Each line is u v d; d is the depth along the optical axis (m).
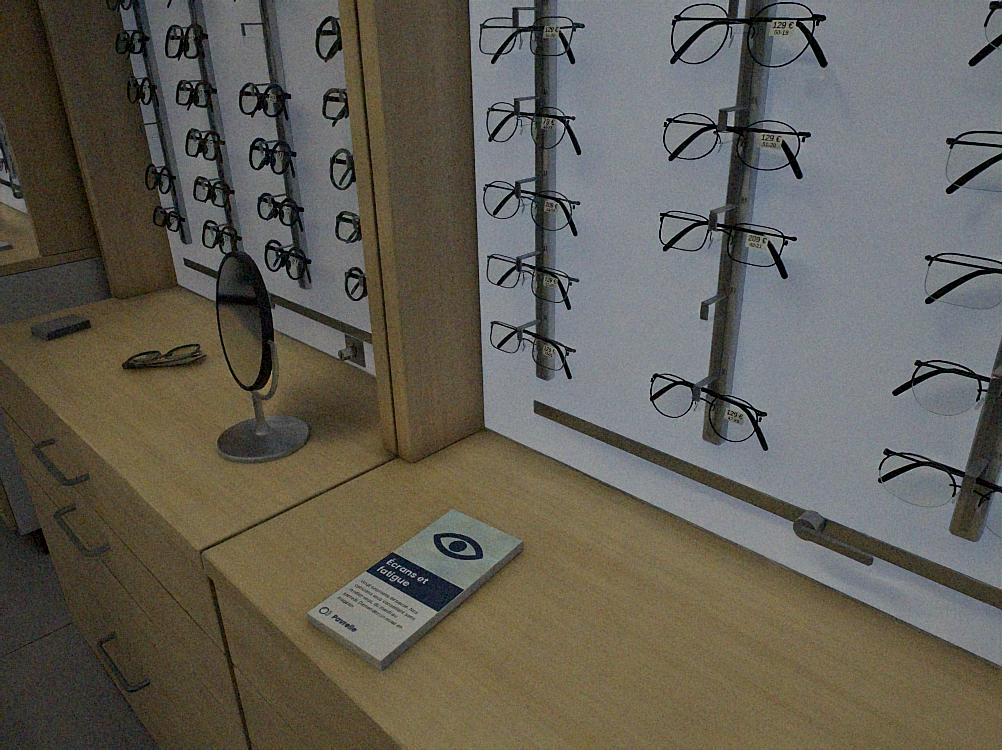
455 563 0.769
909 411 0.625
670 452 0.824
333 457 0.992
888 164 0.578
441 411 0.982
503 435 1.027
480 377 1.017
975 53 0.517
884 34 0.553
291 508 0.895
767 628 0.691
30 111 1.863
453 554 0.782
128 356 1.330
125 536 1.079
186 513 0.884
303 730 0.768
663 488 0.847
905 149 0.567
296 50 1.089
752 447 0.746
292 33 1.083
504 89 0.831
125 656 1.401
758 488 0.756
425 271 0.895
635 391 0.832
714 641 0.678
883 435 0.648
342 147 1.083
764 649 0.668
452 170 0.880
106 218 1.559
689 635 0.686
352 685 0.643
